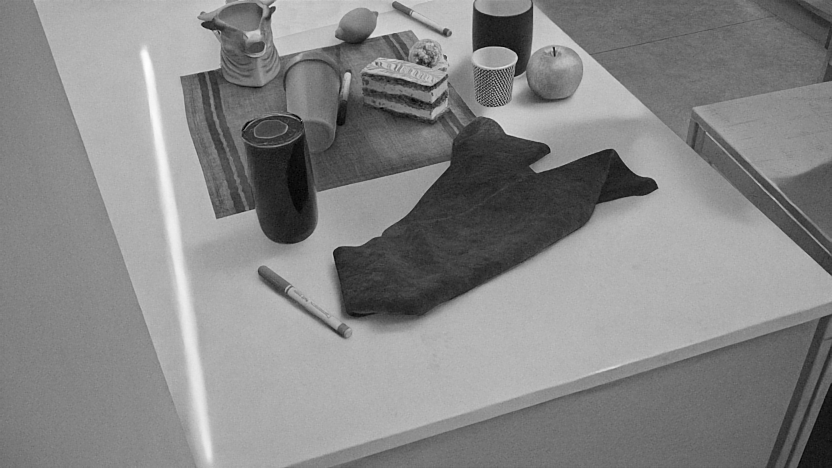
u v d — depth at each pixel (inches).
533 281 33.05
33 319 9.68
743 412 35.04
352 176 39.31
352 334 31.30
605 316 31.34
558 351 30.10
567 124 41.94
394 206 37.37
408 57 46.17
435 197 36.67
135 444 14.58
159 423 18.33
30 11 14.46
